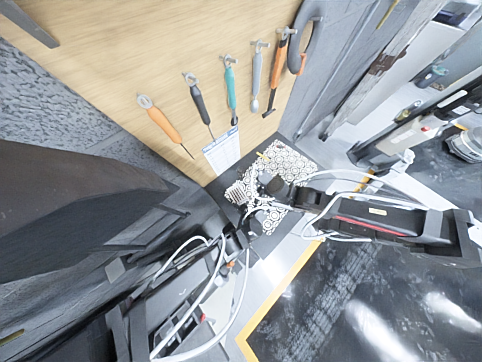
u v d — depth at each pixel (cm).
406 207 151.1
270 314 113.8
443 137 192.0
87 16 13.3
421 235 19.6
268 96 47.0
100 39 14.8
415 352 104.9
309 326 110.8
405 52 112.8
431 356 104.1
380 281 123.3
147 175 24.2
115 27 14.9
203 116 28.8
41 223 18.3
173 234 95.7
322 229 47.1
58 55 13.8
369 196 24.4
